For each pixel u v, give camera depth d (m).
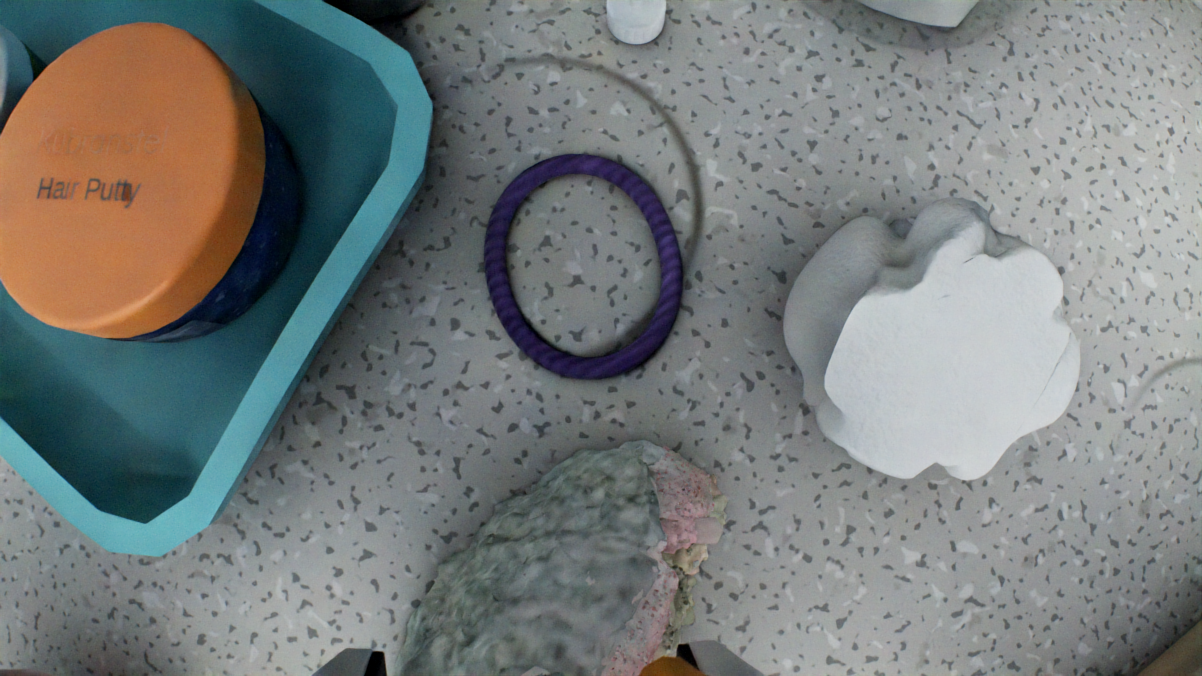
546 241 0.147
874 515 0.141
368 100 0.139
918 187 0.150
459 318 0.144
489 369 0.143
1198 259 0.149
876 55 0.153
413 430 0.141
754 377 0.144
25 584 0.135
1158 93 0.155
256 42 0.141
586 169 0.145
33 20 0.148
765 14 0.154
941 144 0.151
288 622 0.136
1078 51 0.155
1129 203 0.150
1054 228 0.149
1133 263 0.149
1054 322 0.107
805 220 0.148
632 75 0.151
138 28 0.111
